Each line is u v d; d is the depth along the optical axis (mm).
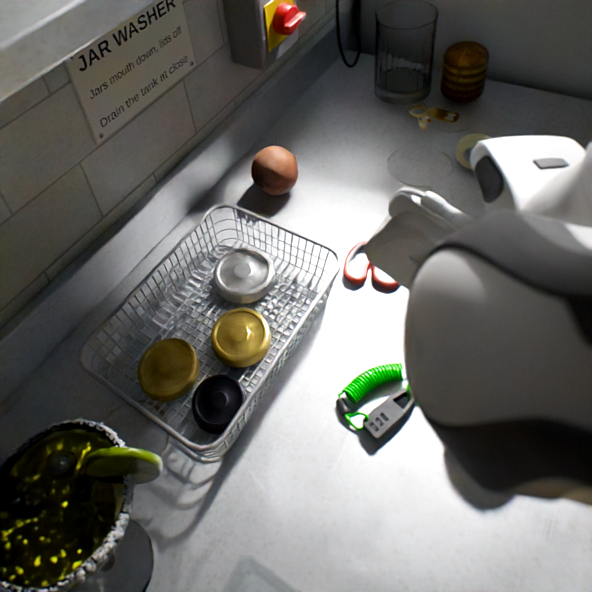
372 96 1064
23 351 713
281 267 800
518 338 180
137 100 763
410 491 578
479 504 562
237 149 968
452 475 583
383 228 419
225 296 763
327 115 1042
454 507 563
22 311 710
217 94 908
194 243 857
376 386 649
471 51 952
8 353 695
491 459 191
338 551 550
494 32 1023
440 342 209
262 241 814
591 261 167
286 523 573
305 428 636
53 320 738
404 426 623
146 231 835
